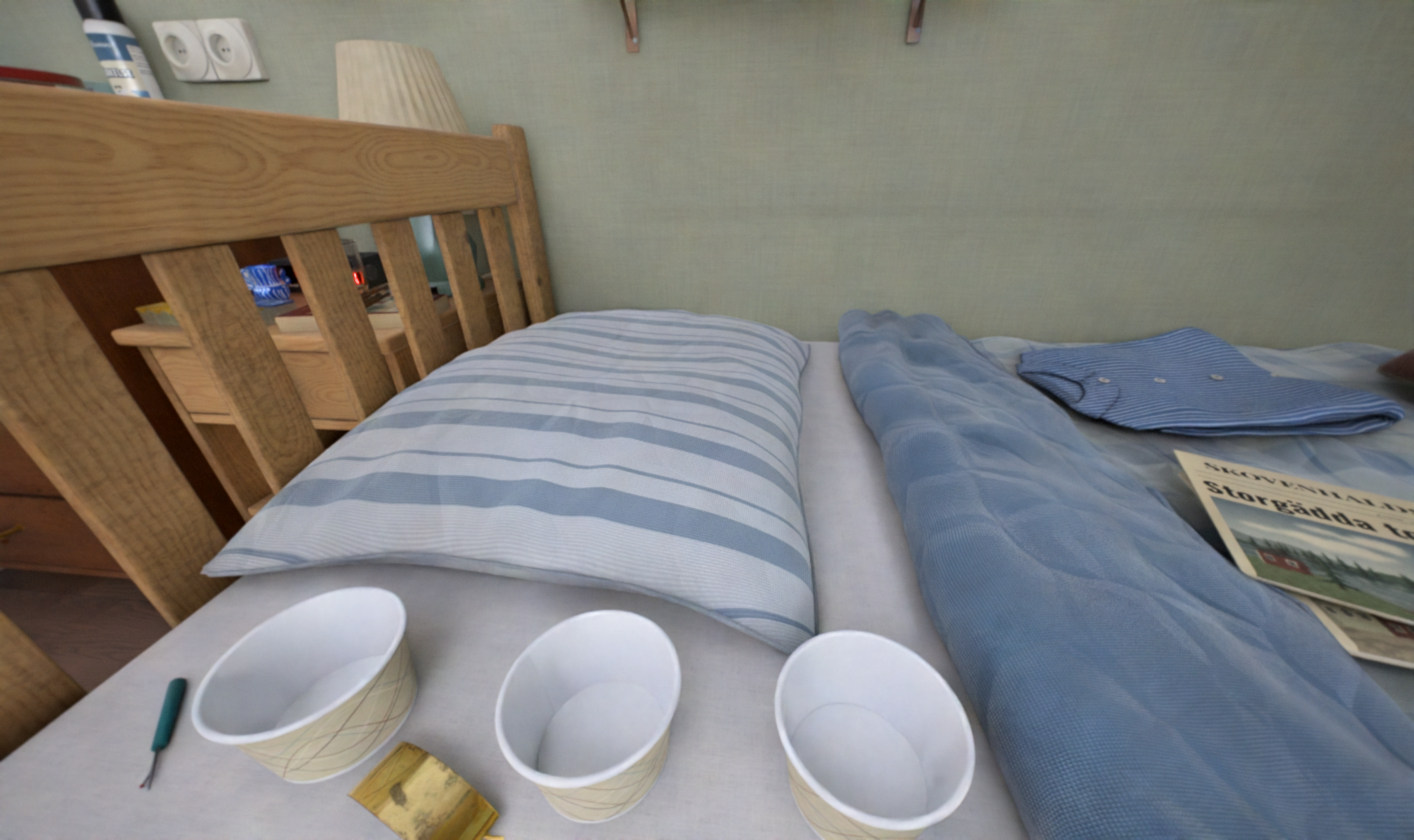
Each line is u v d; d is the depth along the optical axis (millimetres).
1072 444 456
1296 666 241
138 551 345
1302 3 659
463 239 690
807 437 576
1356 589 300
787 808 245
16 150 279
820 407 647
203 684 241
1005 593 272
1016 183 796
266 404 429
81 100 304
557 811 242
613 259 929
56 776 258
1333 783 184
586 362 521
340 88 659
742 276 918
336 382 663
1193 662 227
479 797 235
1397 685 283
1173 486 465
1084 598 264
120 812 243
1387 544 339
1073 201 800
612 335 621
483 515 335
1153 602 259
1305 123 719
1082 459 433
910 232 849
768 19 730
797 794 235
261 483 833
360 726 252
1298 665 242
